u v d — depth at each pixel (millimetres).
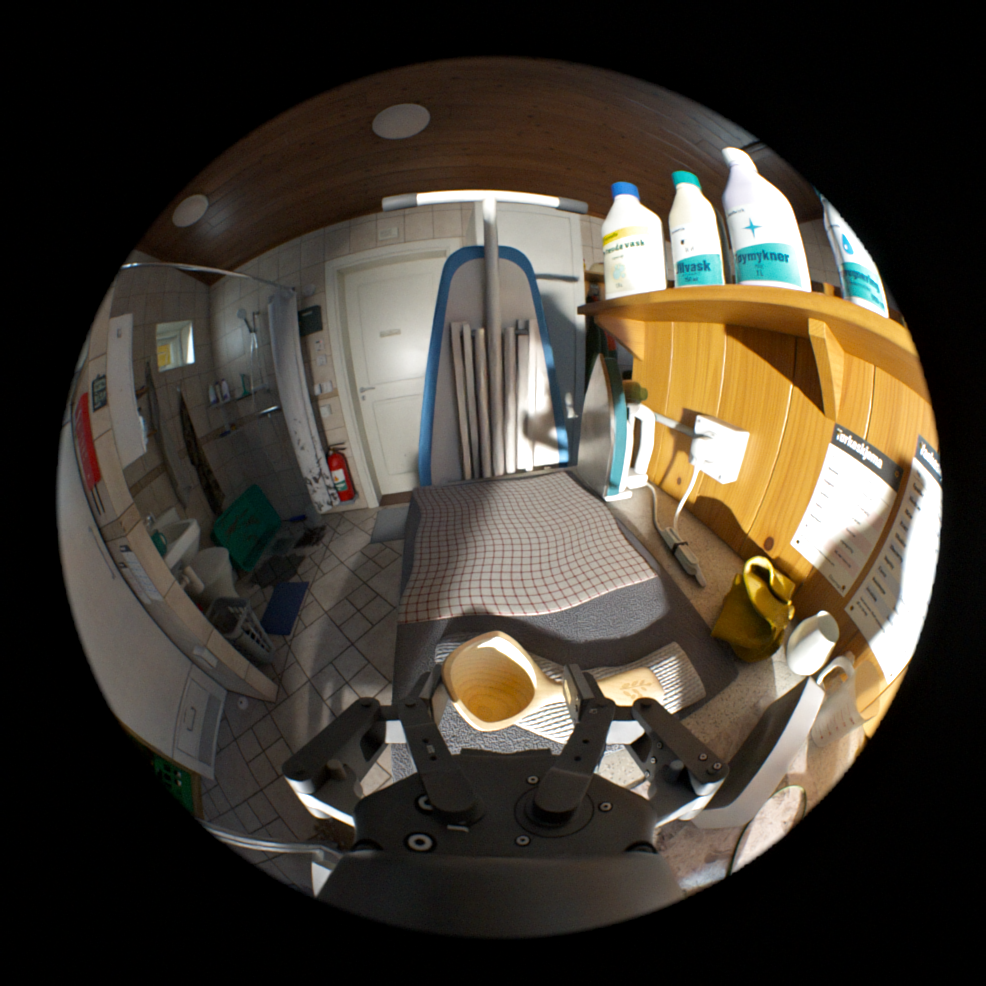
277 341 1230
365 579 1520
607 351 1837
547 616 284
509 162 791
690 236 181
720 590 283
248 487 1875
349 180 673
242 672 630
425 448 579
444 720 186
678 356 395
